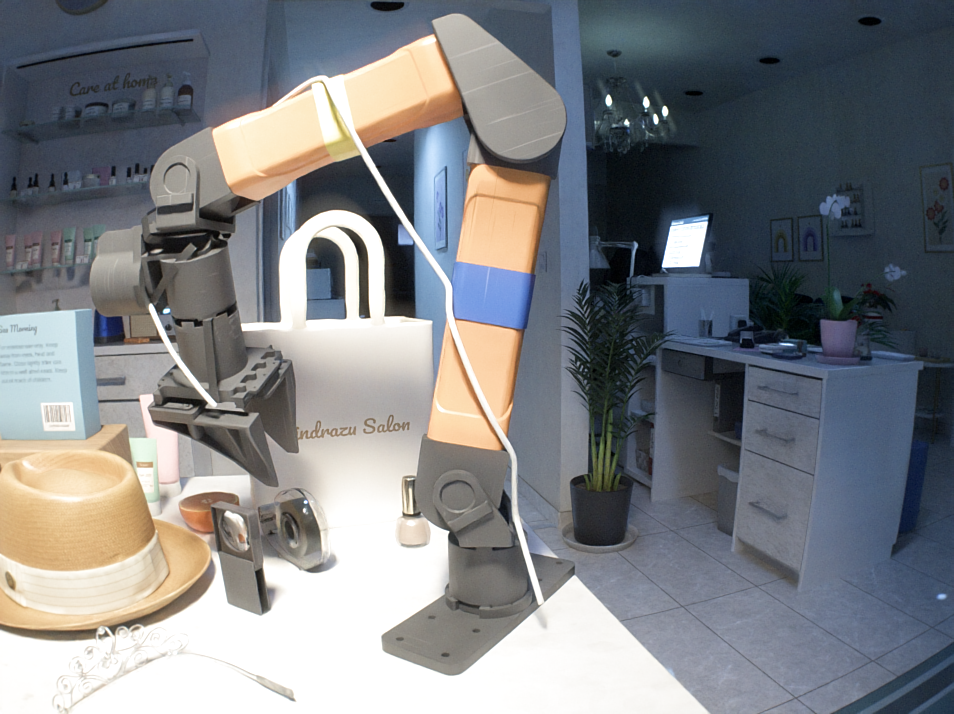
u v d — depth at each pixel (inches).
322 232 30.33
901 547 80.08
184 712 12.78
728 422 112.76
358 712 13.76
